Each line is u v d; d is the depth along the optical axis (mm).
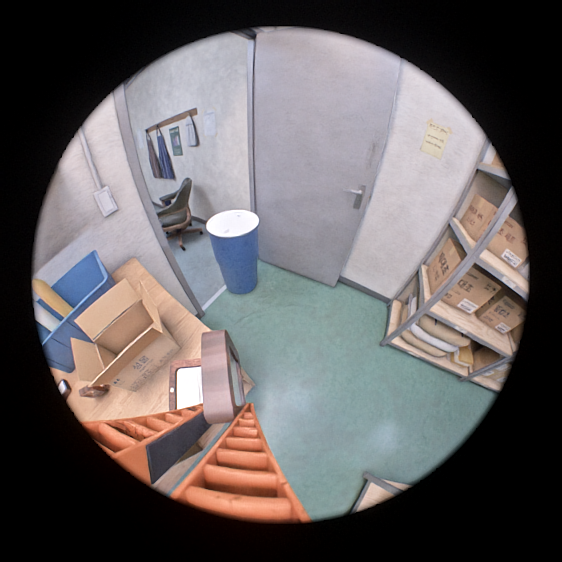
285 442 787
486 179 495
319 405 966
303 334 1353
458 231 661
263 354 1223
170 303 513
